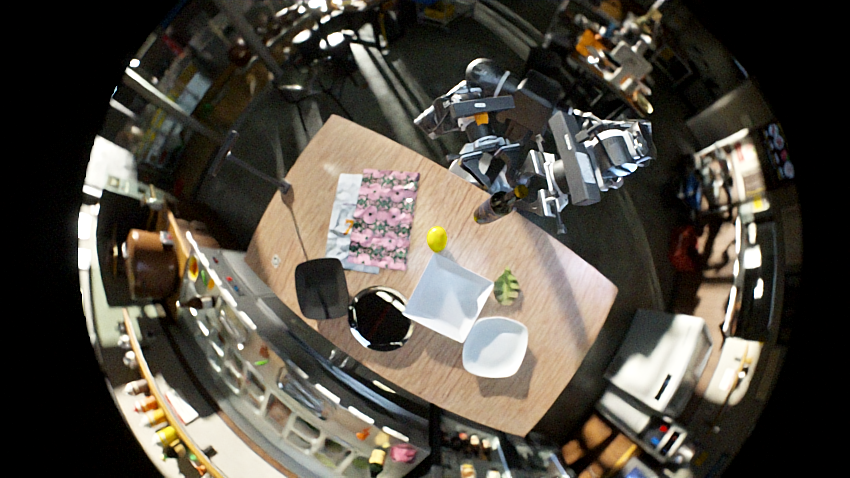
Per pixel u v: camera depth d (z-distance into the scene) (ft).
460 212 2.807
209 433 1.209
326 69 5.814
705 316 3.289
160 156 3.641
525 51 6.042
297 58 5.903
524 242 2.790
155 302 1.912
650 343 3.941
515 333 2.660
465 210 2.810
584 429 4.370
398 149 2.869
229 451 1.257
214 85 5.303
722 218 3.450
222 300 2.375
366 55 5.878
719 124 3.656
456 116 1.115
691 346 2.505
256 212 5.308
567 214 5.460
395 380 2.603
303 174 2.820
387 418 2.653
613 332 5.194
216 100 5.747
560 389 2.614
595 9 3.401
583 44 3.513
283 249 2.720
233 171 5.419
